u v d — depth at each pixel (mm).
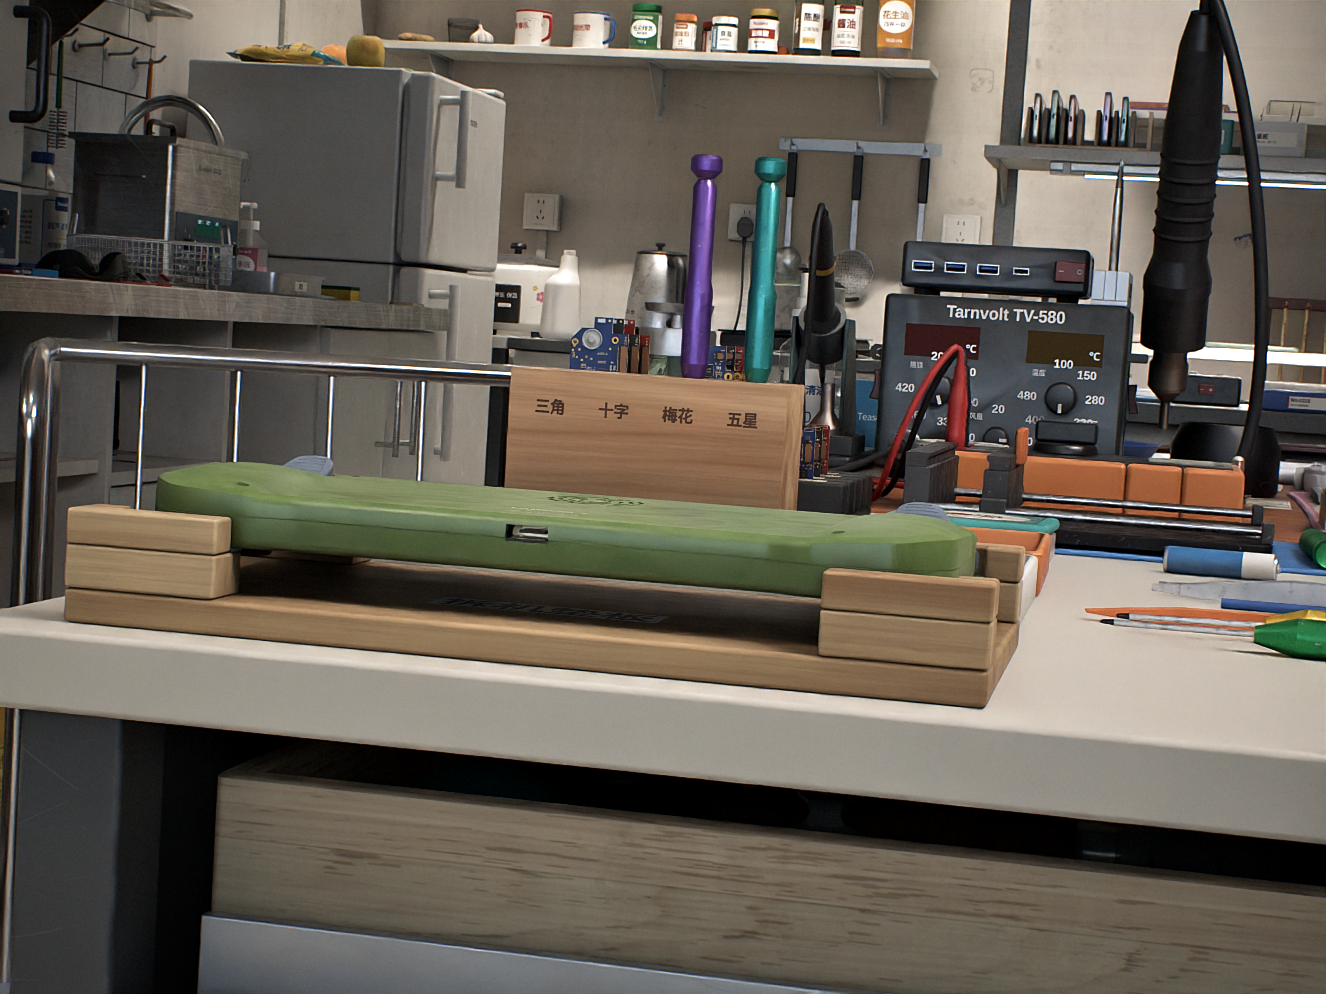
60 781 586
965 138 5382
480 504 597
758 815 888
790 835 584
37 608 607
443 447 4503
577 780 782
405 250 4460
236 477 596
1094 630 708
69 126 4139
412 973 602
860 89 5427
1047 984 572
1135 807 514
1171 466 1142
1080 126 3381
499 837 600
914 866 577
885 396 1452
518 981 596
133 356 2489
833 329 1529
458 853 602
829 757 528
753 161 5490
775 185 929
